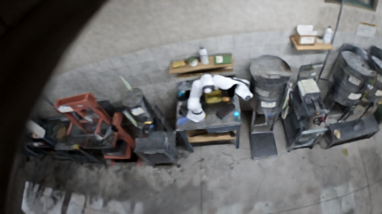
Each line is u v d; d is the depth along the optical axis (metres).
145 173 2.943
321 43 1.738
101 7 0.494
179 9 1.710
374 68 1.551
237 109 2.268
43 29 0.278
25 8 1.374
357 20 1.487
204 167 2.811
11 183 0.183
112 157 2.858
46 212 2.748
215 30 1.918
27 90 0.248
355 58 1.791
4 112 0.193
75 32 0.385
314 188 2.205
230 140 2.974
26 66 0.244
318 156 2.451
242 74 2.477
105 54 2.170
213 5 1.666
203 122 2.267
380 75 1.545
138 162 3.061
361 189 1.899
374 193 1.748
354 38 1.719
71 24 0.367
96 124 2.296
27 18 0.228
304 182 2.304
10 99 0.208
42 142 2.906
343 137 2.184
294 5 1.557
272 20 1.752
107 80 2.577
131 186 2.852
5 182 0.171
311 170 2.369
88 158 3.090
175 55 2.224
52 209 2.779
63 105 1.940
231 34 1.952
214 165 2.796
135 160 3.116
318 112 1.915
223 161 2.801
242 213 2.296
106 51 2.131
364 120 2.197
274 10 1.647
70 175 3.180
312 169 2.372
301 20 1.694
